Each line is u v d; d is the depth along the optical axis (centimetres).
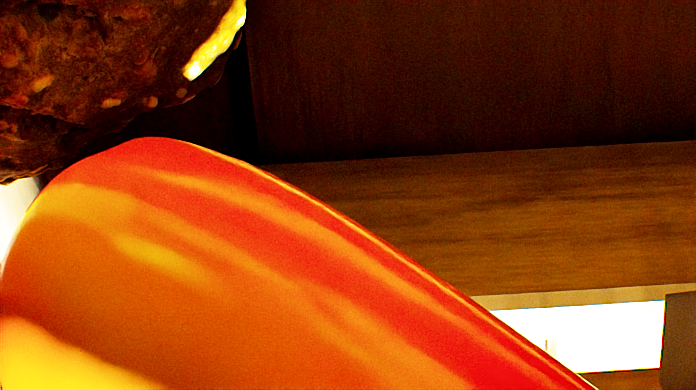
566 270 22.2
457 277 22.3
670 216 22.9
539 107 24.9
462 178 24.4
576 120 25.1
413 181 24.5
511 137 25.4
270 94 24.9
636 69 24.2
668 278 21.7
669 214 23.0
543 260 22.4
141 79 21.8
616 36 23.8
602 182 23.9
